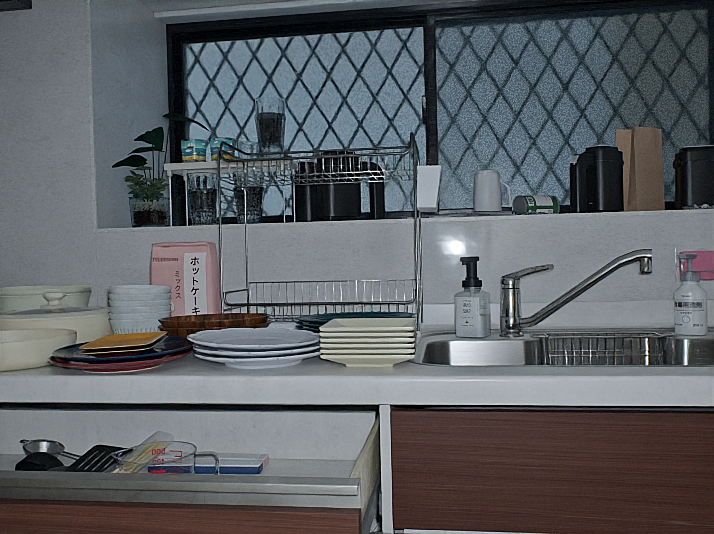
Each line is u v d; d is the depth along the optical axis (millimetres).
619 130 1854
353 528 666
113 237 1703
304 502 688
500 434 950
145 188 1776
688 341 1348
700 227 1508
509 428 948
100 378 1019
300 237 1636
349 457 1193
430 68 2051
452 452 960
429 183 1408
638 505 926
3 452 1286
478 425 954
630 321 1525
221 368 1069
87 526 706
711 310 1501
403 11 2049
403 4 2035
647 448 923
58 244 1724
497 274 1573
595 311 1535
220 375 998
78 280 1719
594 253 1541
